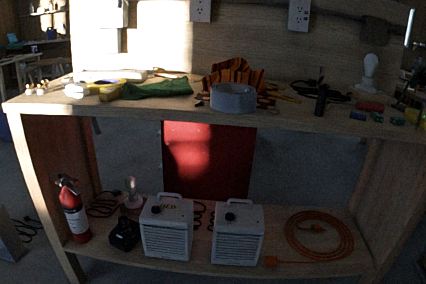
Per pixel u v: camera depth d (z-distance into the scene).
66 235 0.915
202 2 0.816
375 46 0.866
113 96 0.631
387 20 0.813
